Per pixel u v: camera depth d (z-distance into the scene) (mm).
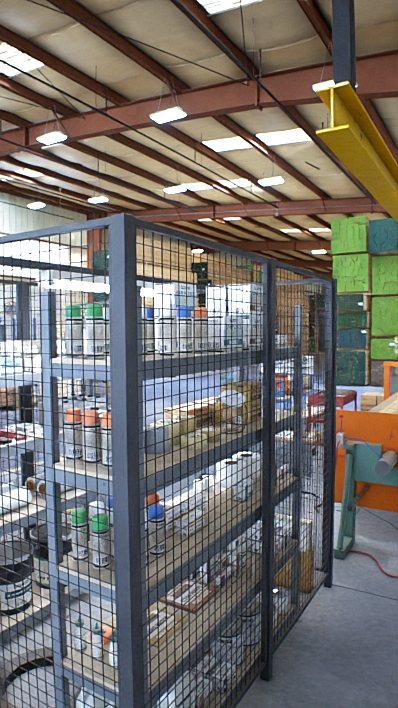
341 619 3032
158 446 1971
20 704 2307
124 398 1457
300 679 2493
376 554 3928
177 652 1920
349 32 1483
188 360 1863
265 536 2423
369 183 1934
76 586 1792
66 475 1786
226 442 2054
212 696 2226
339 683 2454
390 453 3857
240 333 2330
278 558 2739
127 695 1519
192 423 2249
